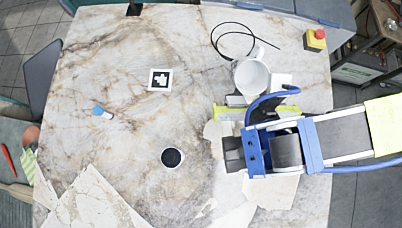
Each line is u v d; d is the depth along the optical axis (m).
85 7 0.691
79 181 0.557
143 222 0.536
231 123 0.597
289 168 0.214
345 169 0.183
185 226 0.535
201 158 0.576
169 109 0.604
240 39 0.654
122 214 0.540
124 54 0.642
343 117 0.202
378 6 0.812
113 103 0.608
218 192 0.556
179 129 0.593
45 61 0.925
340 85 1.573
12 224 0.637
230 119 0.370
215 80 0.623
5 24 1.747
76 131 0.589
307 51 0.649
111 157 0.574
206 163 0.573
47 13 1.745
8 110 0.909
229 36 0.656
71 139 0.584
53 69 0.914
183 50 0.644
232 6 0.783
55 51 0.936
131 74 0.627
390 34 0.773
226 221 0.539
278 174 0.223
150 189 0.557
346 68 1.326
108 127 0.593
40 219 0.524
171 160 0.425
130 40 0.653
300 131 0.215
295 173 0.211
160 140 0.586
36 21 1.728
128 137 0.587
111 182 0.559
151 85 0.619
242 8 0.786
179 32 0.658
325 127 0.210
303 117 0.228
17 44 1.672
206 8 0.681
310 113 0.588
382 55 1.190
